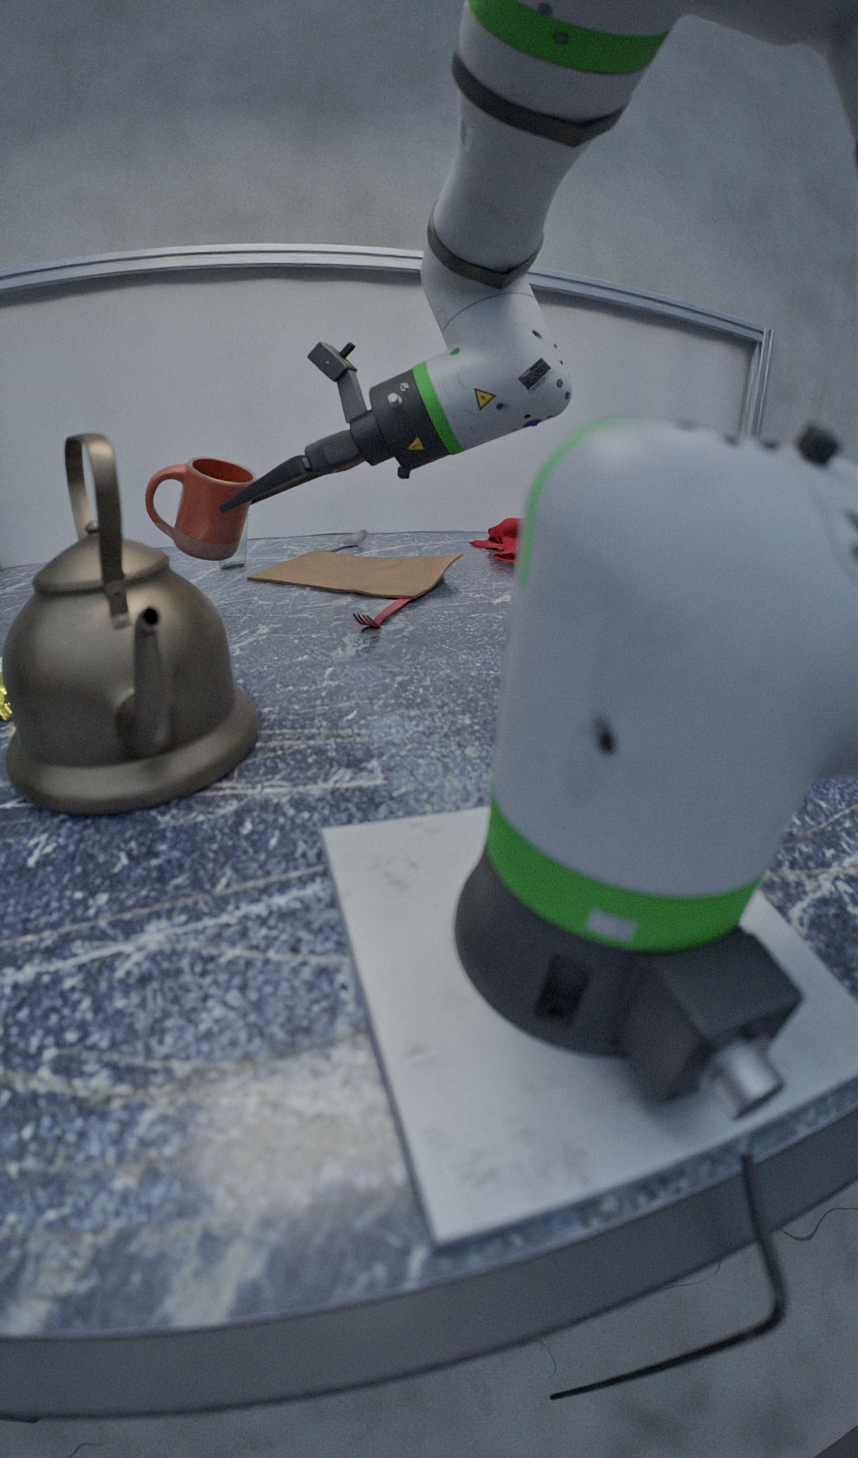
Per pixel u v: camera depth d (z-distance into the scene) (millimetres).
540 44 192
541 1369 743
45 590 388
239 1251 200
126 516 1137
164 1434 631
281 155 866
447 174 953
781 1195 213
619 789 202
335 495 1230
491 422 540
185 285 911
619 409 1238
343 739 525
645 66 204
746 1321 765
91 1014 288
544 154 292
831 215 1082
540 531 192
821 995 286
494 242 407
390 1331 180
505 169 317
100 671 387
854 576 156
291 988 311
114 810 423
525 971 268
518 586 220
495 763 268
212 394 1046
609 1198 219
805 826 436
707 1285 832
